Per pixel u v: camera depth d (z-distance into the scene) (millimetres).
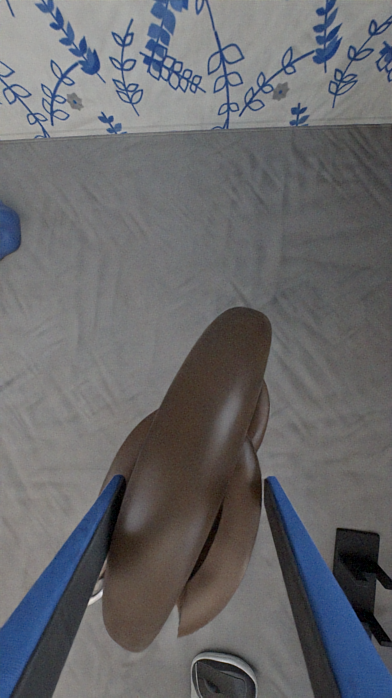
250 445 101
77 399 410
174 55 333
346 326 408
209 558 91
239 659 365
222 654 366
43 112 404
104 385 411
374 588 367
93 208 436
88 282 426
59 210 438
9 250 420
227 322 106
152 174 439
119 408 407
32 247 434
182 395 79
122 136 446
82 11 287
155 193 436
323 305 412
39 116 411
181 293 420
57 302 424
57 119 417
